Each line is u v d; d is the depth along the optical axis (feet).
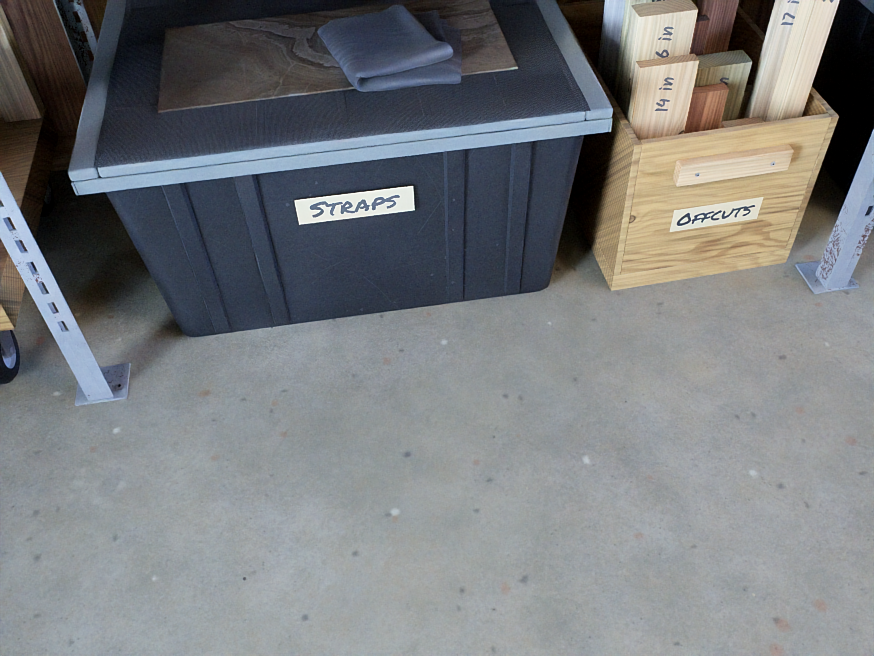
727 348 4.495
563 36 4.239
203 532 3.858
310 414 4.290
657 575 3.646
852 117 5.048
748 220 4.607
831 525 3.779
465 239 4.390
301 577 3.694
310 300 4.569
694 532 3.777
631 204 4.362
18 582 3.722
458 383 4.394
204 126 3.835
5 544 3.850
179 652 3.488
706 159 4.194
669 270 4.777
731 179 4.367
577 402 4.286
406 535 3.812
